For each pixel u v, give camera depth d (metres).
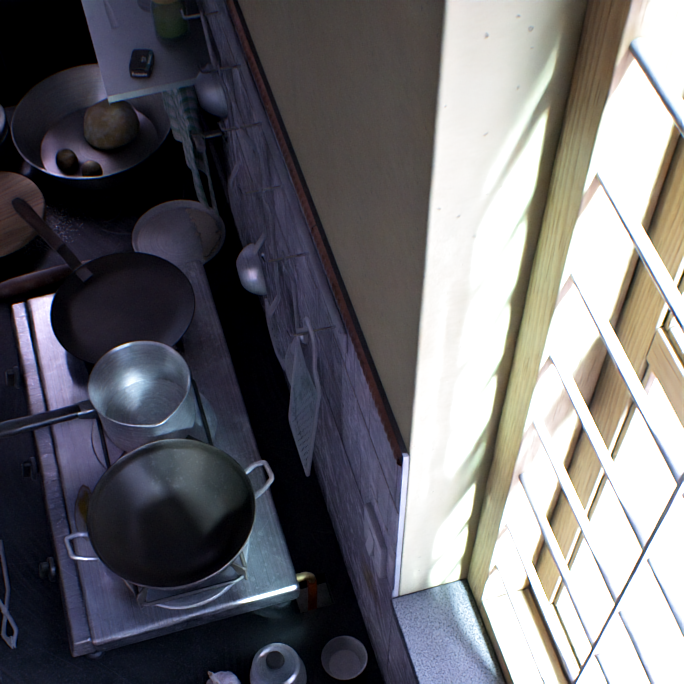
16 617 1.770
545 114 0.732
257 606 1.695
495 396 1.029
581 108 0.705
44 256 2.137
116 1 1.806
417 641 1.351
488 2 0.640
